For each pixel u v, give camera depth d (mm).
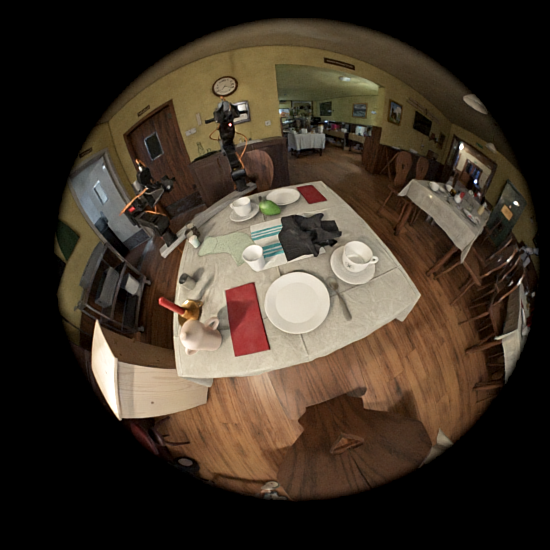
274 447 389
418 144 2162
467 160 3399
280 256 461
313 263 440
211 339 261
